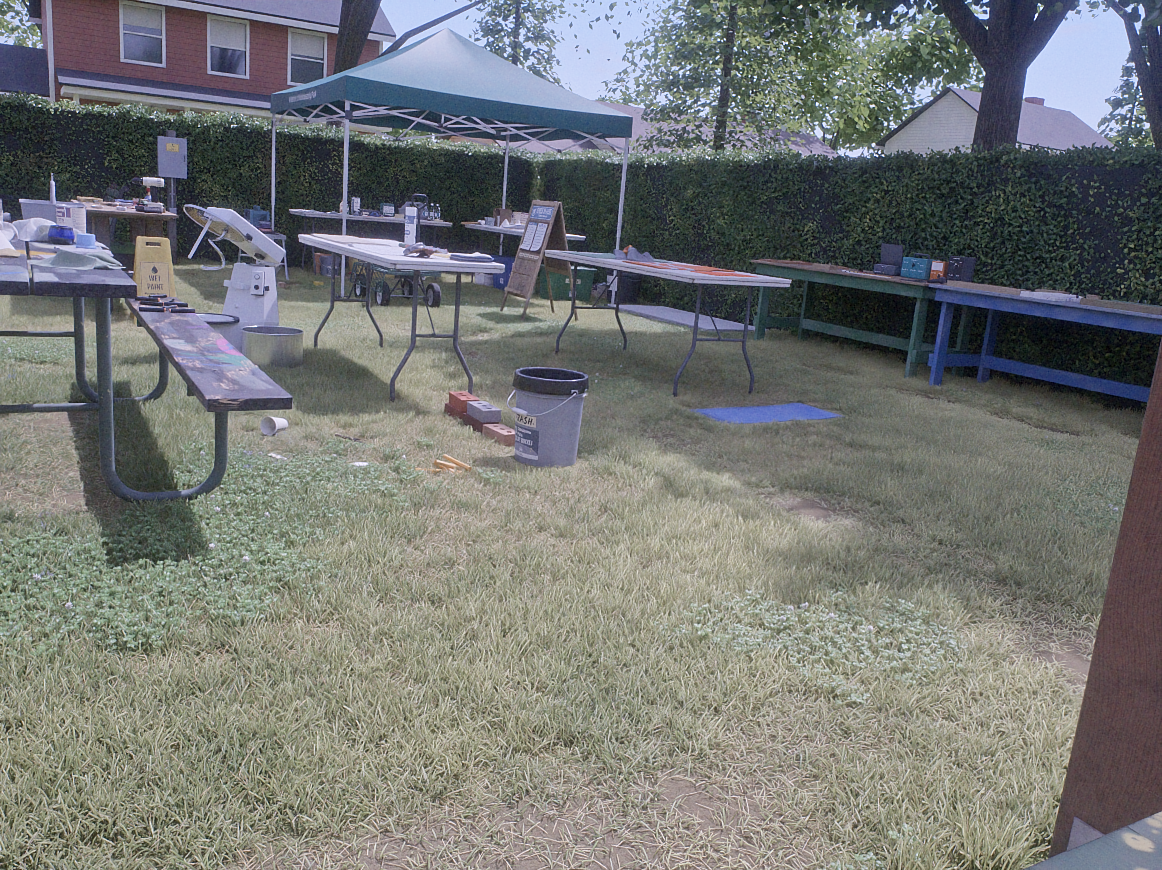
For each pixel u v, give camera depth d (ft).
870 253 27.555
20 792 5.251
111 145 36.082
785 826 5.723
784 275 26.967
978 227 24.428
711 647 7.708
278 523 9.611
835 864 5.129
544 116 32.434
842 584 9.480
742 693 7.035
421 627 7.679
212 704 6.187
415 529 9.938
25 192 35.039
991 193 24.140
